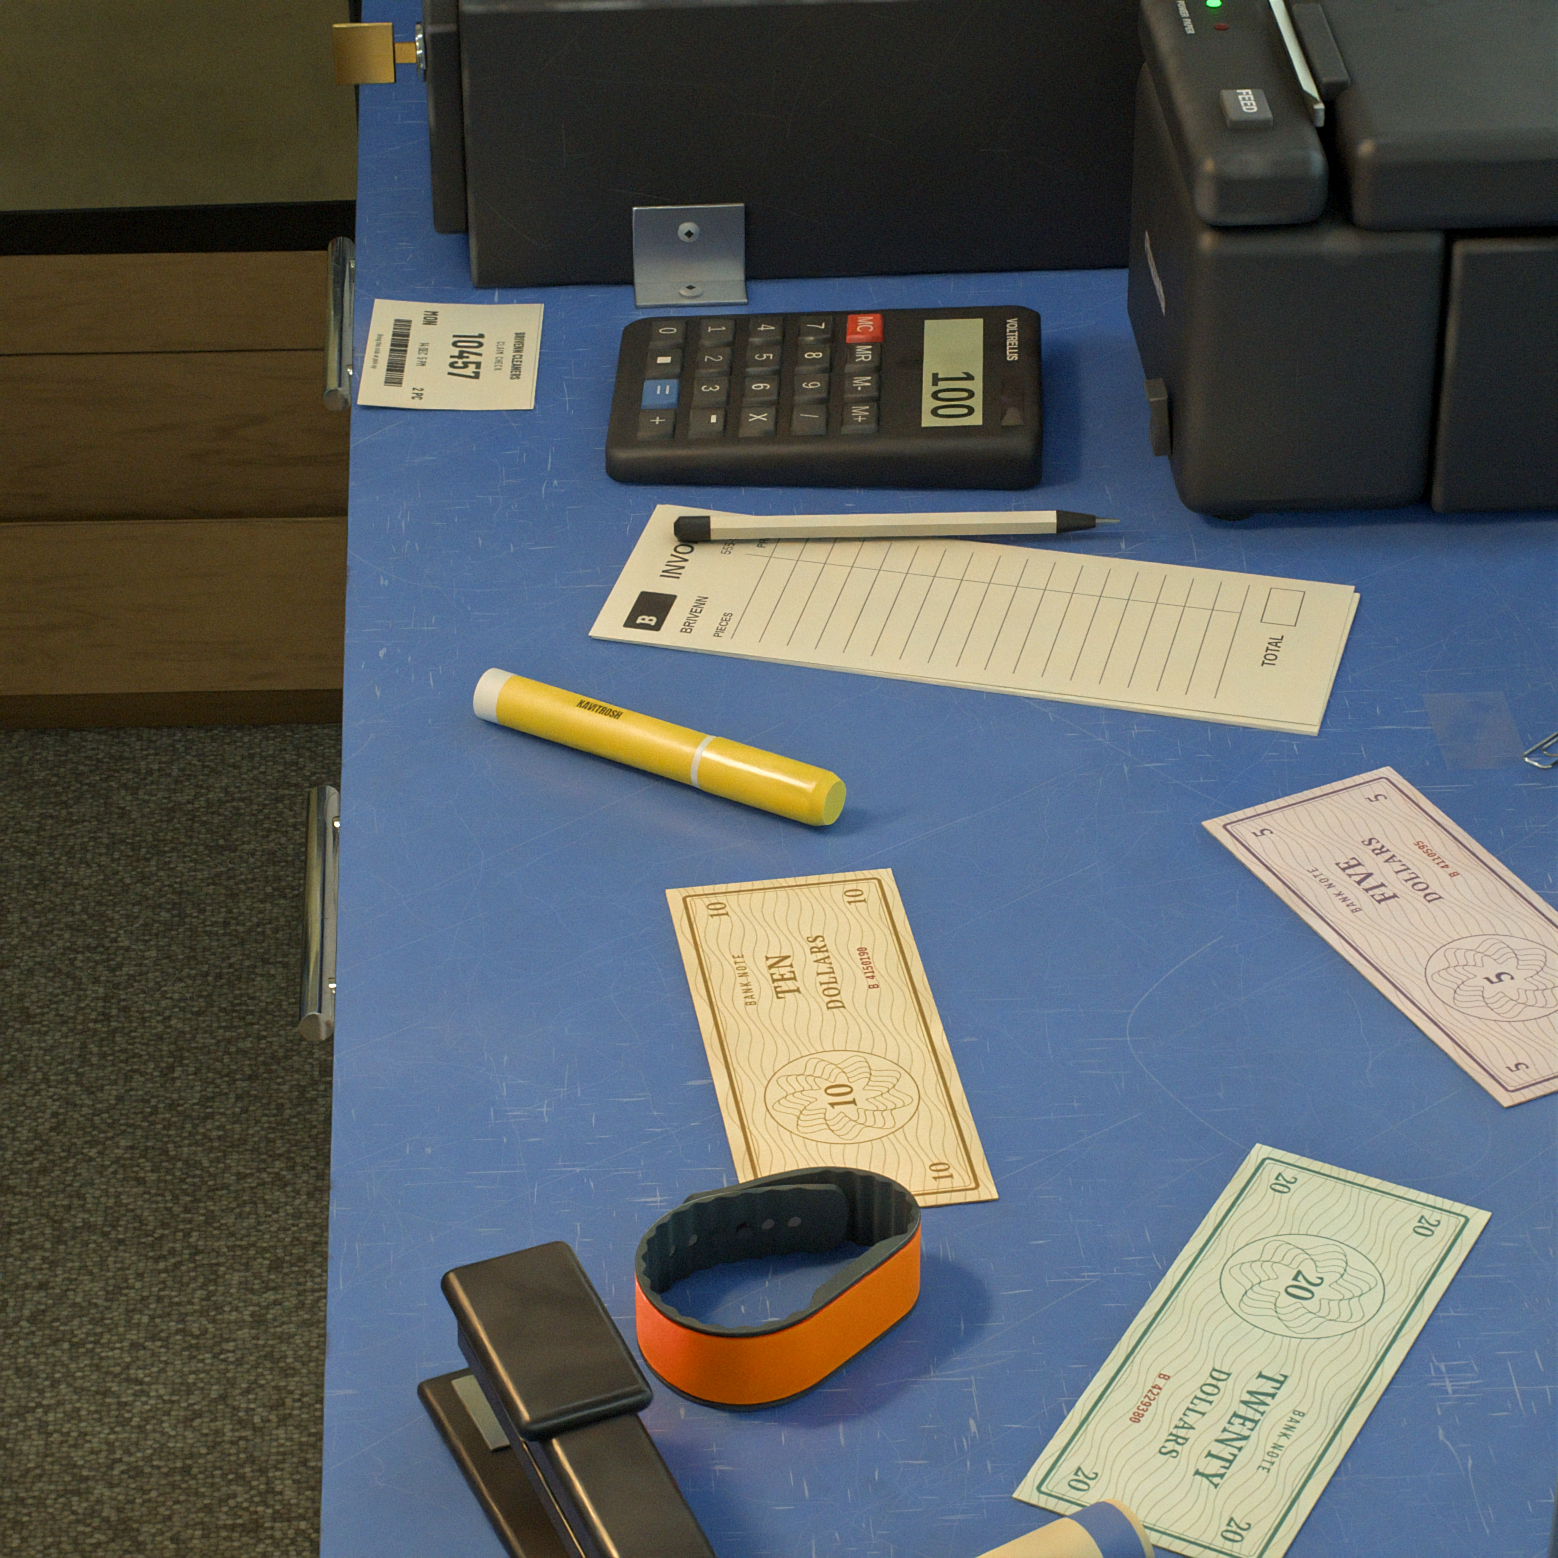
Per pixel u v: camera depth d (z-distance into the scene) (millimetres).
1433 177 1437
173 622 3050
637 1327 1160
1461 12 1513
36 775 3063
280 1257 2639
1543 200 1445
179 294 3209
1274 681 1425
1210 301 1457
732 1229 1184
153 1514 2458
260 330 3219
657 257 1646
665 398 1551
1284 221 1444
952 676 1428
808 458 1523
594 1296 1101
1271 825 1359
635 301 1640
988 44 1612
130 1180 2698
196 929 2913
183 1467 2489
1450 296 1463
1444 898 1328
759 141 1626
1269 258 1449
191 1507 2462
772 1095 1249
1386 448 1490
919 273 1661
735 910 1323
